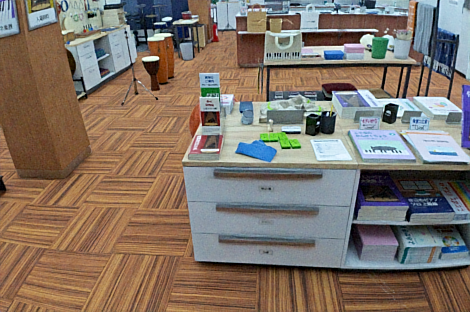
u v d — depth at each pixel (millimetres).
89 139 3472
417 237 1693
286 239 1653
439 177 1862
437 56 3364
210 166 1493
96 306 1641
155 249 1995
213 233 1697
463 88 1460
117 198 2489
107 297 1693
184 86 5134
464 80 5031
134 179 2723
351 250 1809
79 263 1911
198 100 4503
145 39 8695
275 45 3198
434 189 1671
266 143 1624
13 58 2284
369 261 1732
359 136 1603
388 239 1704
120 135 3535
